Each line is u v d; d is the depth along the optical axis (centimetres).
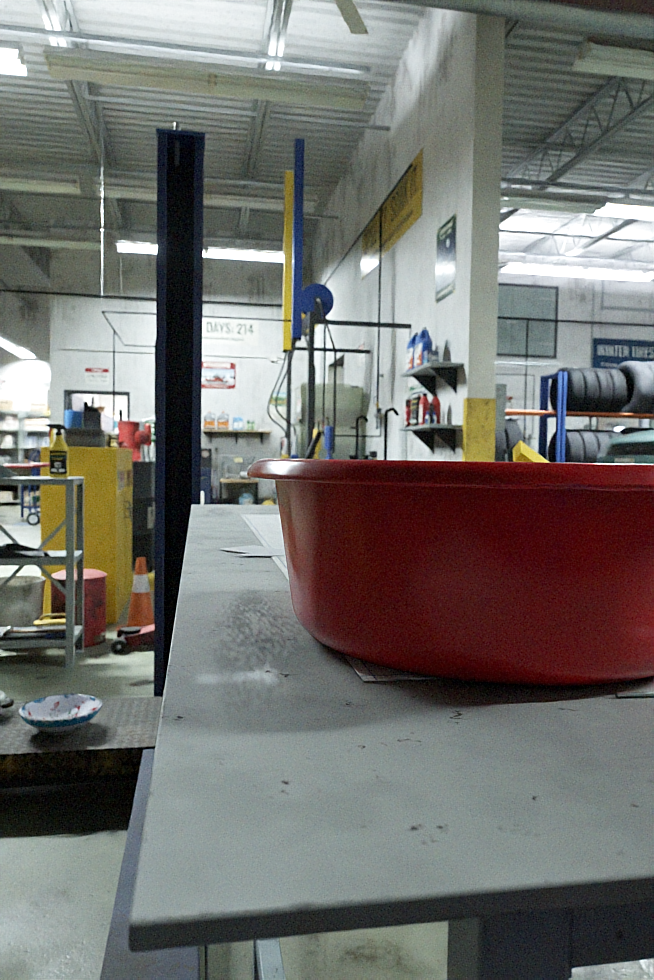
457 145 506.4
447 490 41.8
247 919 22.4
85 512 452.8
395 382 661.0
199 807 29.1
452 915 23.6
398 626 44.9
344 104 584.6
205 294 1143.3
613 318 1268.5
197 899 23.0
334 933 161.2
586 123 725.4
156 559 269.0
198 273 267.2
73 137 826.2
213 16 597.0
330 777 32.0
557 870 25.0
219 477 1159.8
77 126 798.0
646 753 35.3
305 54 644.6
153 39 624.7
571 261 1249.9
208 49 544.8
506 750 35.4
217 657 51.1
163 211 264.0
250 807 29.2
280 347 1167.9
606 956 27.3
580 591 41.8
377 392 707.2
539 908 24.2
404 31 612.4
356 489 45.0
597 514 41.0
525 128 779.3
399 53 643.6
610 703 42.6
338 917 22.9
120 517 478.9
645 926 27.5
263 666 49.1
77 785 231.6
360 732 37.4
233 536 131.1
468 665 43.6
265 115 655.0
